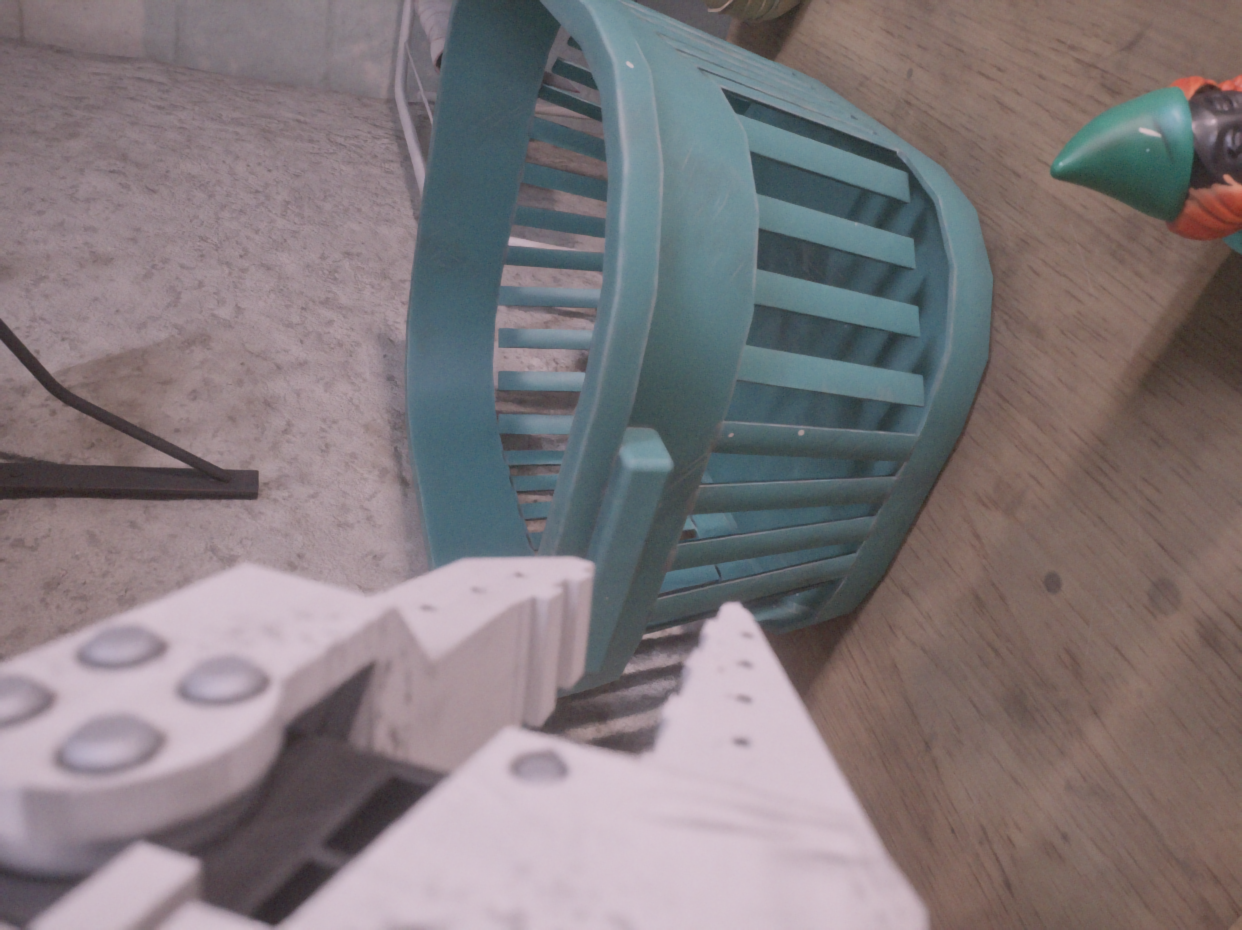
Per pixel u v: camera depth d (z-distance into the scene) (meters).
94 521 0.609
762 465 0.597
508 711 0.121
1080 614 0.369
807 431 0.385
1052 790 0.378
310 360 0.812
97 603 0.558
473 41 0.592
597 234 0.684
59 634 0.534
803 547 0.435
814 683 0.541
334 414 0.761
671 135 0.328
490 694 0.114
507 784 0.066
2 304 0.770
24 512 0.601
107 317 0.792
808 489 0.409
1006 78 0.416
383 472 0.721
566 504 0.339
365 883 0.055
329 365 0.812
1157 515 0.339
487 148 0.637
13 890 0.056
